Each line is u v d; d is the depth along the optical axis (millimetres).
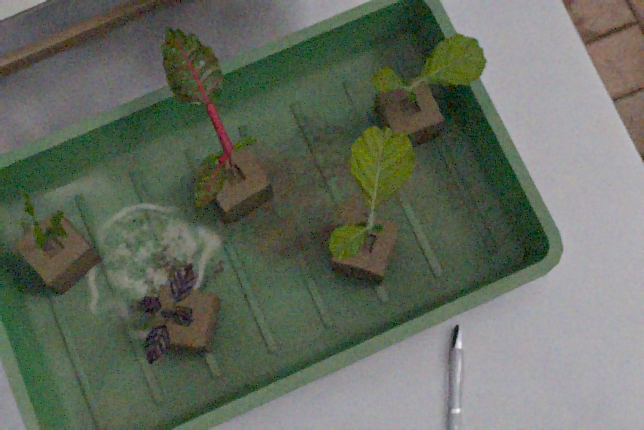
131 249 669
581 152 686
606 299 659
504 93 697
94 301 660
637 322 655
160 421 639
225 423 641
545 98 696
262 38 710
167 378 646
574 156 685
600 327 654
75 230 642
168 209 676
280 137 688
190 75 595
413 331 610
